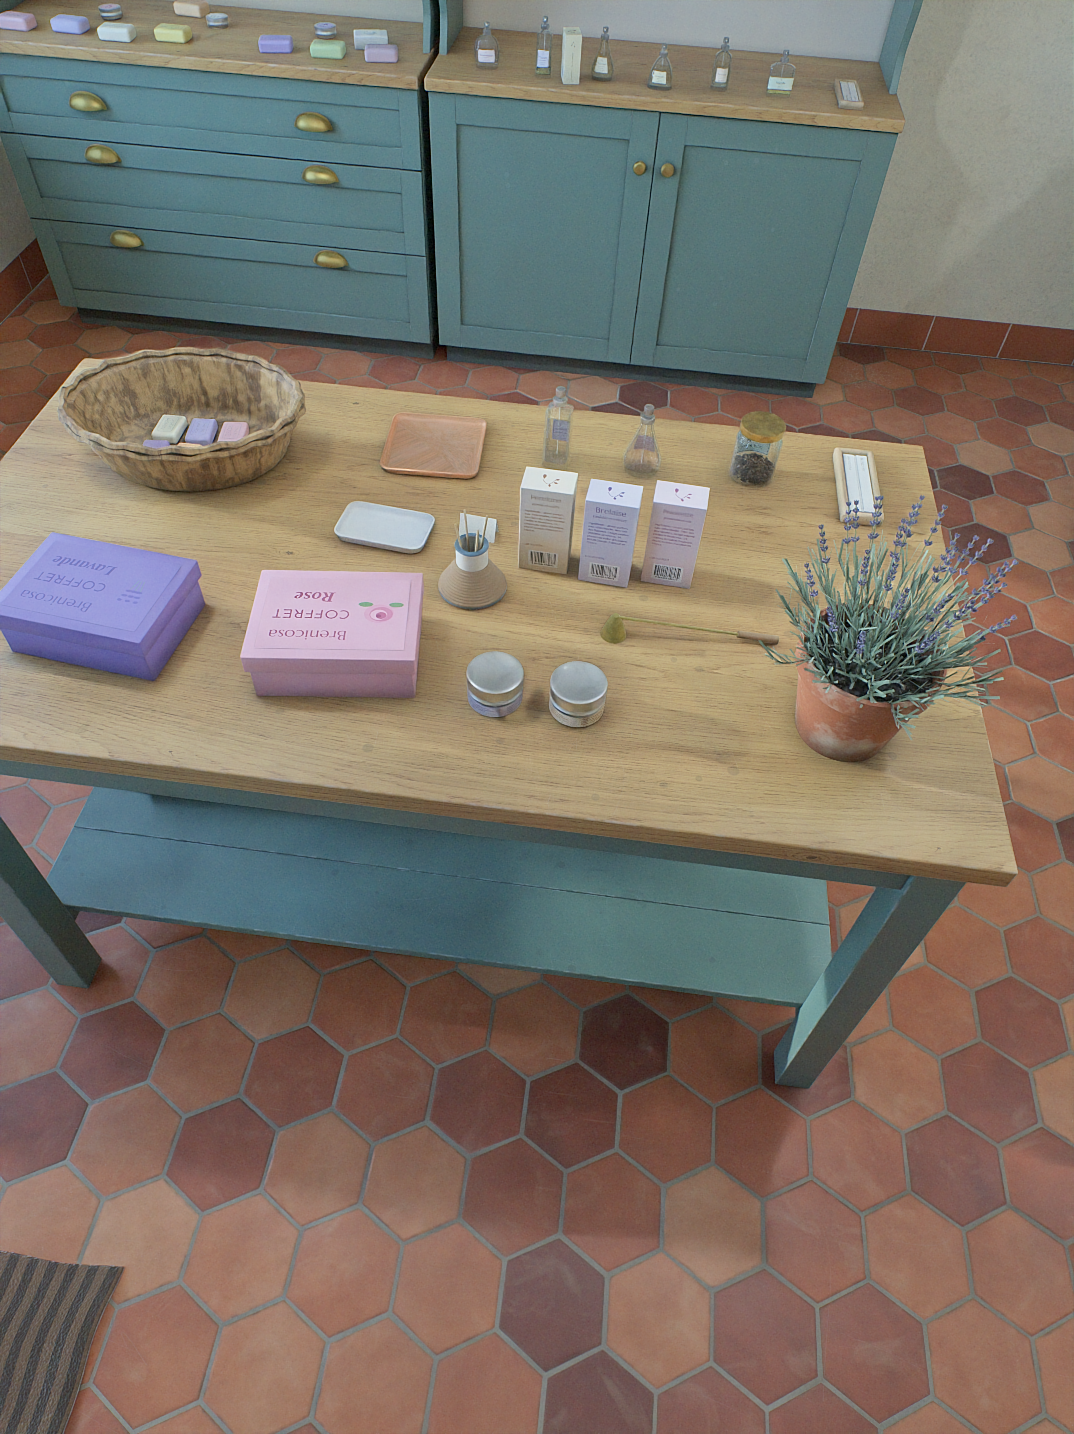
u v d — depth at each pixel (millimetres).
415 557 1322
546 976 1768
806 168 2485
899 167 2842
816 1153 1589
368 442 1488
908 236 2985
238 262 2871
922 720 1169
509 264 2773
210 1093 1612
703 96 2406
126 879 1638
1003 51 2596
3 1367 1356
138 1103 1597
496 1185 1538
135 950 1770
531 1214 1513
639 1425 1347
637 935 1609
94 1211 1492
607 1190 1540
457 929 1603
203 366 1464
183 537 1330
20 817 1942
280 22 2646
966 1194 1557
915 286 3098
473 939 1592
